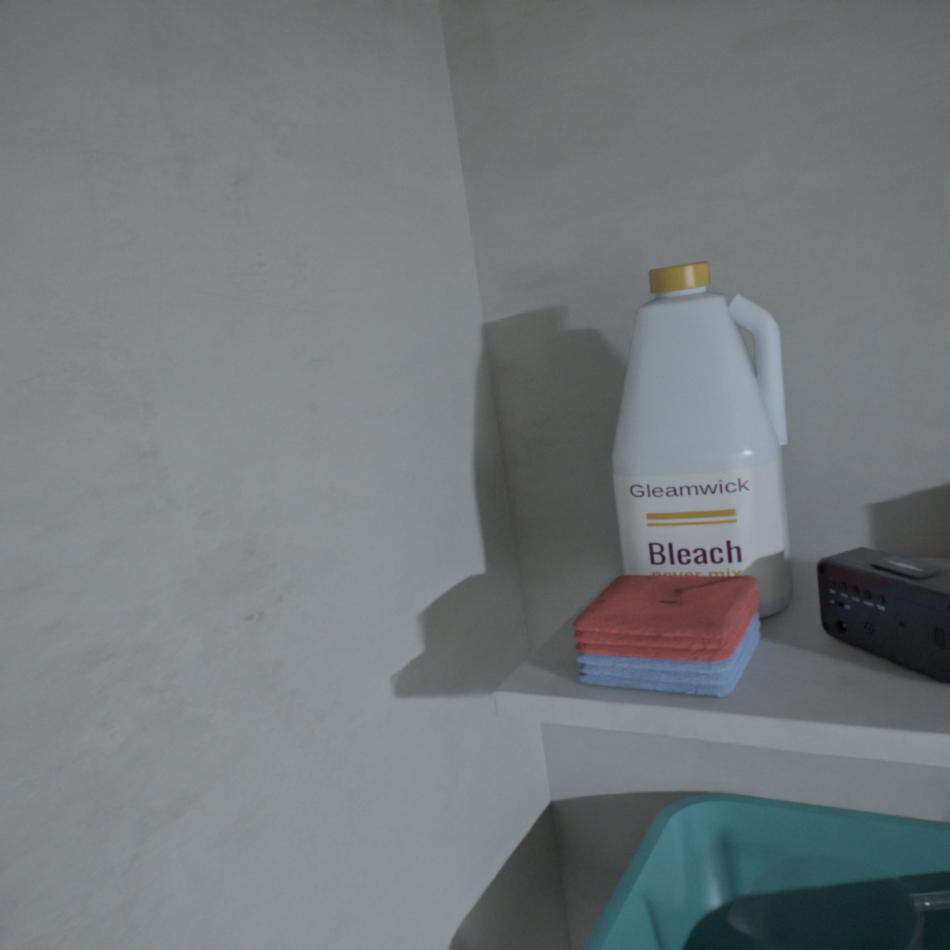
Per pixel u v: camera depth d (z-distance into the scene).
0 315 0.440
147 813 0.504
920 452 0.711
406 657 0.729
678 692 0.550
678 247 0.761
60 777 0.459
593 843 0.939
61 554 0.464
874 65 0.666
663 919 0.780
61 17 0.475
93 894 0.473
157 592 0.515
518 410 0.865
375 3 0.724
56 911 0.455
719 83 0.718
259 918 0.577
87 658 0.475
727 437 0.626
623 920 0.717
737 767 0.845
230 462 0.568
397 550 0.722
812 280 0.719
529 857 0.904
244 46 0.593
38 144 0.461
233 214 0.578
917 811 0.777
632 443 0.652
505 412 0.872
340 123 0.679
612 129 0.764
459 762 0.794
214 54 0.569
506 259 0.835
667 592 0.600
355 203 0.691
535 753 0.924
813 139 0.696
